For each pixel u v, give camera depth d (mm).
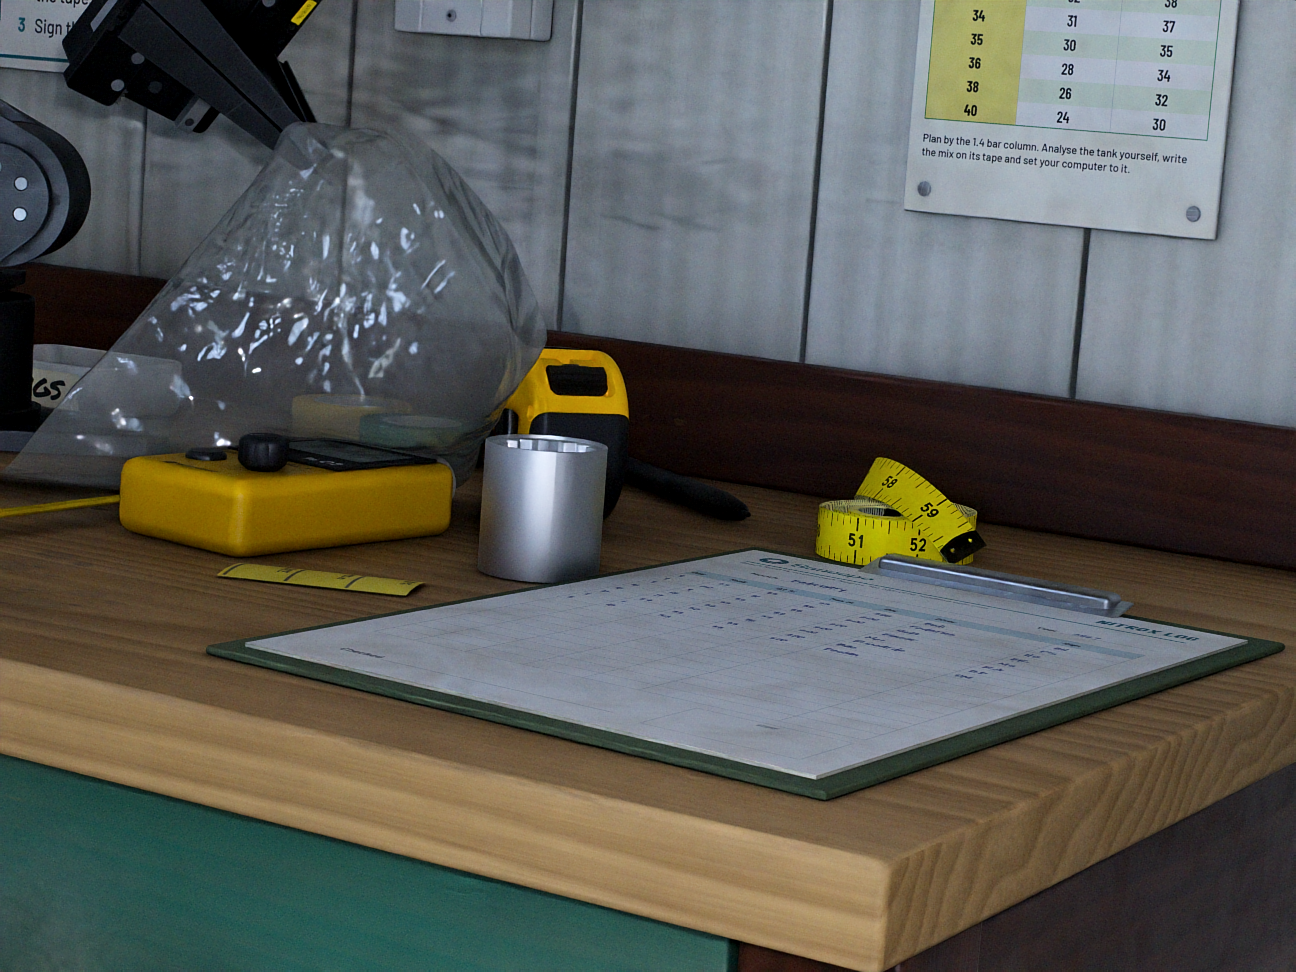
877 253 1312
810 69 1322
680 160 1363
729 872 731
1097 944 889
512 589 1034
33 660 863
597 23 1381
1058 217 1257
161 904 869
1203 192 1221
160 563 1035
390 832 788
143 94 1211
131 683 842
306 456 1112
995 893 767
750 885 728
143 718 833
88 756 846
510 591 1014
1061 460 1250
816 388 1311
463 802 774
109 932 882
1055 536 1251
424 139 1441
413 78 1441
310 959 840
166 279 1539
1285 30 1201
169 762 829
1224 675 971
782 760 787
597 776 772
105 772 843
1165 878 934
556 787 759
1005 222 1277
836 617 1003
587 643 927
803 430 1317
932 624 1003
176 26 1173
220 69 1171
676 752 793
